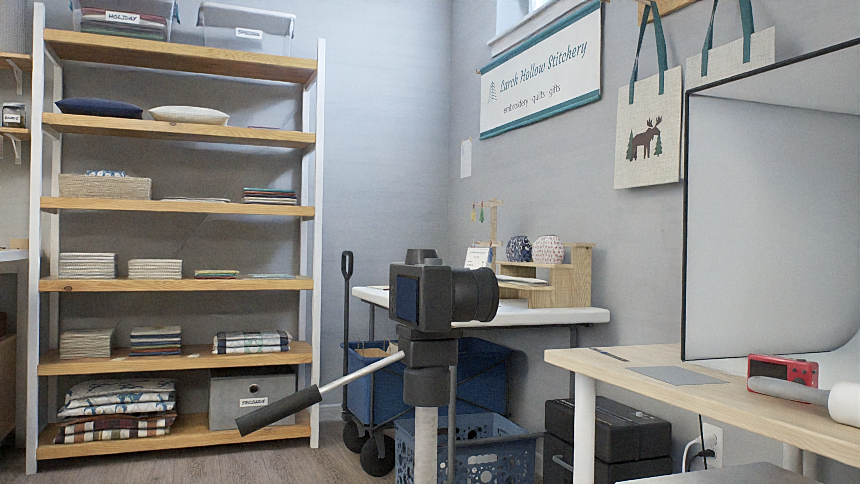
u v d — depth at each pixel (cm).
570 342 222.4
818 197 127.6
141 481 247.8
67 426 262.4
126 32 274.6
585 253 221.5
